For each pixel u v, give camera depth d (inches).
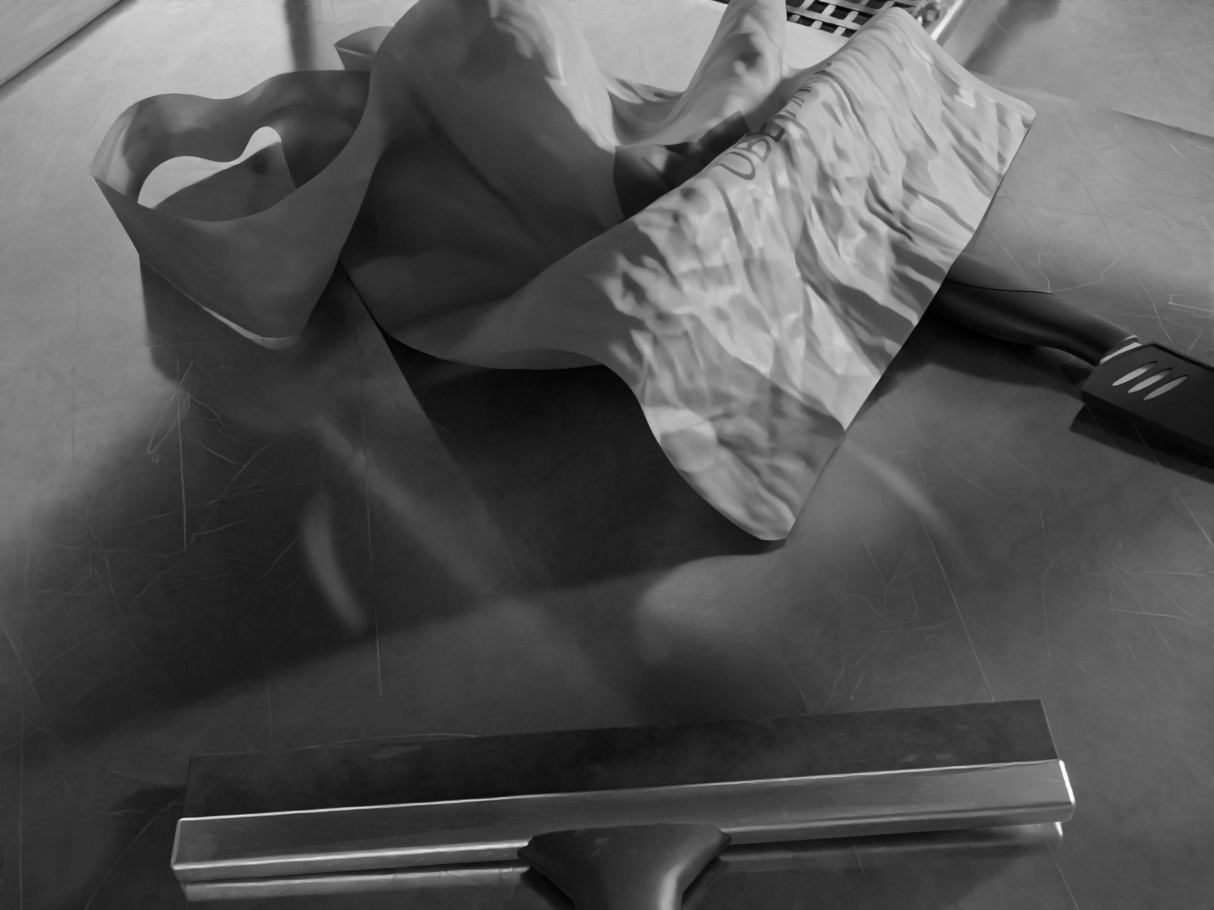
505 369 21.37
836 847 16.27
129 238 23.58
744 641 18.11
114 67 26.81
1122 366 20.51
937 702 17.46
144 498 19.93
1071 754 16.95
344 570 19.02
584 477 19.95
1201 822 16.34
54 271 23.10
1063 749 16.99
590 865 15.54
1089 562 18.75
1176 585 18.48
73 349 21.91
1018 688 17.55
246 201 24.12
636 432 20.47
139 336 22.06
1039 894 15.84
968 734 16.75
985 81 25.77
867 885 15.96
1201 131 31.00
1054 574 18.65
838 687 17.63
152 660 18.18
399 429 20.64
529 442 20.40
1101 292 22.08
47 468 20.35
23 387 21.41
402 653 18.14
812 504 19.52
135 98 26.15
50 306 22.56
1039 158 24.26
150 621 18.58
